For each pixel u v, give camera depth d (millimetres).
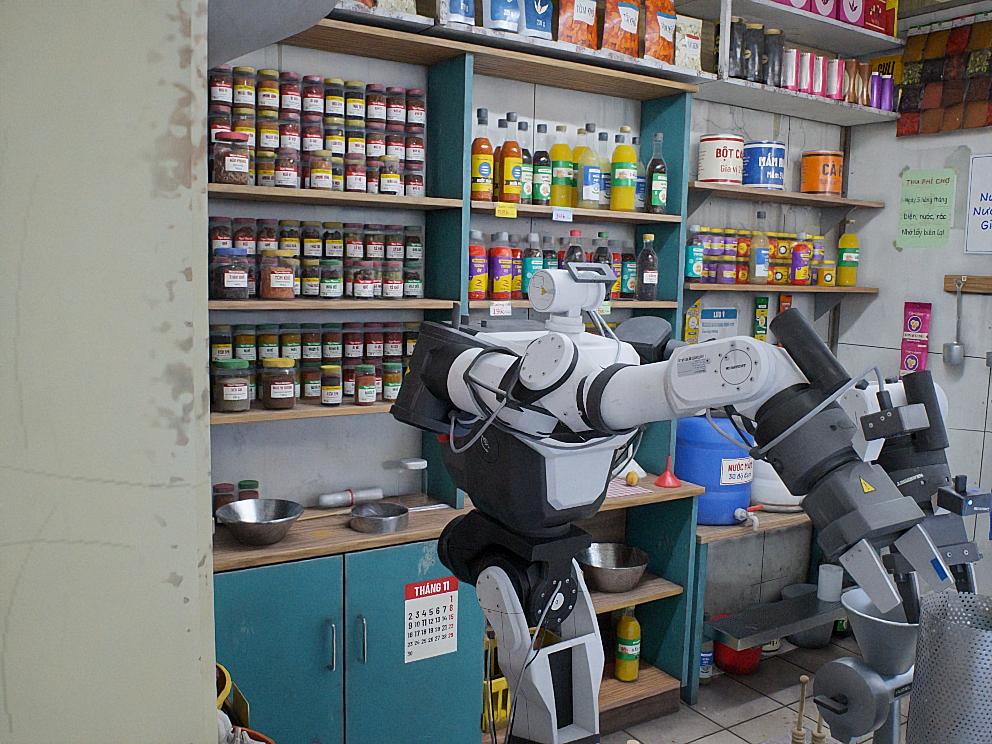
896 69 3351
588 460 1385
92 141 156
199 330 171
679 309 2910
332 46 2344
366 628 2267
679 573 2946
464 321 1489
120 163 159
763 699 3084
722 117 3230
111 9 155
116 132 158
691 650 3017
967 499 963
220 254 2142
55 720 163
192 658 176
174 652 174
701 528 3029
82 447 161
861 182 3559
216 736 185
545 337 1064
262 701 2136
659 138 2833
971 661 927
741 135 3036
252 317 2386
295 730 2192
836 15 3096
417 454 2709
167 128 162
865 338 3579
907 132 3324
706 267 3154
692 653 3013
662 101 2915
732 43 2814
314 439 2523
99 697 167
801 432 819
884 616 1155
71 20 151
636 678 2974
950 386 3273
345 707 2261
